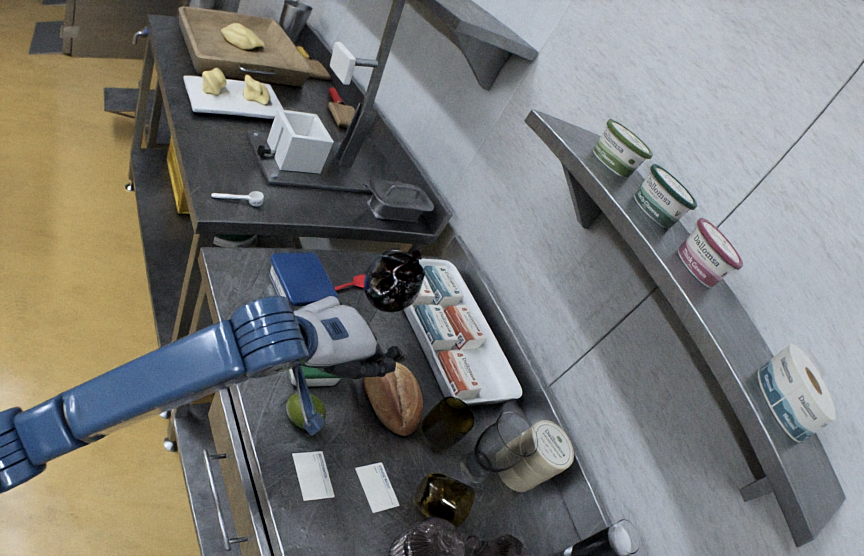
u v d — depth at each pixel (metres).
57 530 1.520
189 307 1.369
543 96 0.998
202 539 1.427
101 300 2.005
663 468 0.865
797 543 0.456
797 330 0.595
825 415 0.471
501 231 1.204
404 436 0.988
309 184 1.275
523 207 1.125
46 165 2.327
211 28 1.680
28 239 2.056
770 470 0.495
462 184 1.303
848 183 0.463
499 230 1.209
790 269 0.591
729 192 0.666
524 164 1.096
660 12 0.675
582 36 0.856
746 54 0.554
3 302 1.865
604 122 0.872
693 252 0.632
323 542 0.832
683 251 0.652
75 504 1.580
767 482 0.540
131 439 1.751
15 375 1.733
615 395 0.962
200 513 1.464
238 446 0.927
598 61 0.841
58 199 2.226
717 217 0.699
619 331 0.937
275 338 0.598
